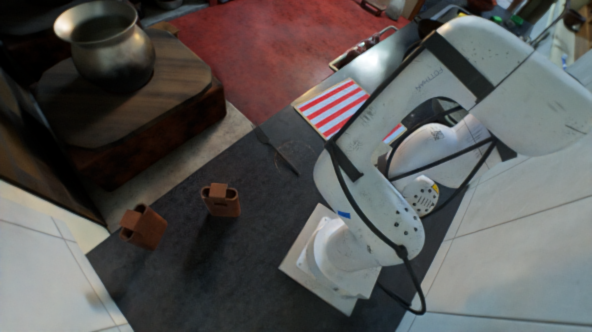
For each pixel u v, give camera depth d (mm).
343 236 344
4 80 696
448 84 233
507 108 201
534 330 237
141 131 654
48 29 781
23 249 293
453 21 224
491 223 449
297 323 438
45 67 848
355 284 409
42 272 295
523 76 189
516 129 203
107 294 403
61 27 537
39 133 677
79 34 605
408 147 352
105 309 364
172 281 438
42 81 649
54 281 304
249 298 447
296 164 611
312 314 450
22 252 287
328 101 735
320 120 691
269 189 566
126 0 964
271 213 538
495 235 413
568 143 184
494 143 273
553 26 956
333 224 458
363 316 461
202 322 414
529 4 2075
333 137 277
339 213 293
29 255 295
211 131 900
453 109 285
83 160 587
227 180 560
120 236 363
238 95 1823
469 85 210
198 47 2033
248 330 420
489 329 286
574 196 316
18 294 237
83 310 315
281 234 518
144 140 685
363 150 278
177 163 813
